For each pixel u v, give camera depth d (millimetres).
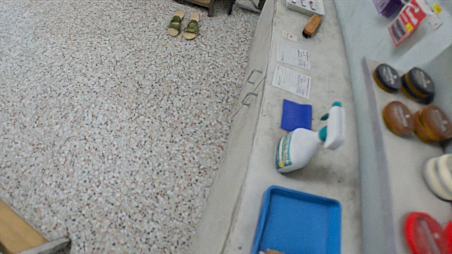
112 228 670
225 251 348
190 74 1297
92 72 1247
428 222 172
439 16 374
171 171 880
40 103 1052
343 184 441
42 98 1076
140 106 1120
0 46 1295
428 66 372
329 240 333
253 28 1621
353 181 443
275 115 613
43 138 915
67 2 1691
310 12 960
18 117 968
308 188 444
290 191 408
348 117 596
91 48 1378
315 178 463
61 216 671
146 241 645
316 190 438
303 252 329
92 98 1123
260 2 1642
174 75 1284
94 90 1161
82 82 1189
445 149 260
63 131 961
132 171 865
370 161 440
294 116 604
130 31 1517
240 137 718
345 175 459
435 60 356
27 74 1173
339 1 1020
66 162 851
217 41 1505
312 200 408
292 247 340
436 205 199
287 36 869
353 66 721
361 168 459
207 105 1151
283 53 800
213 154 950
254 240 351
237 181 514
